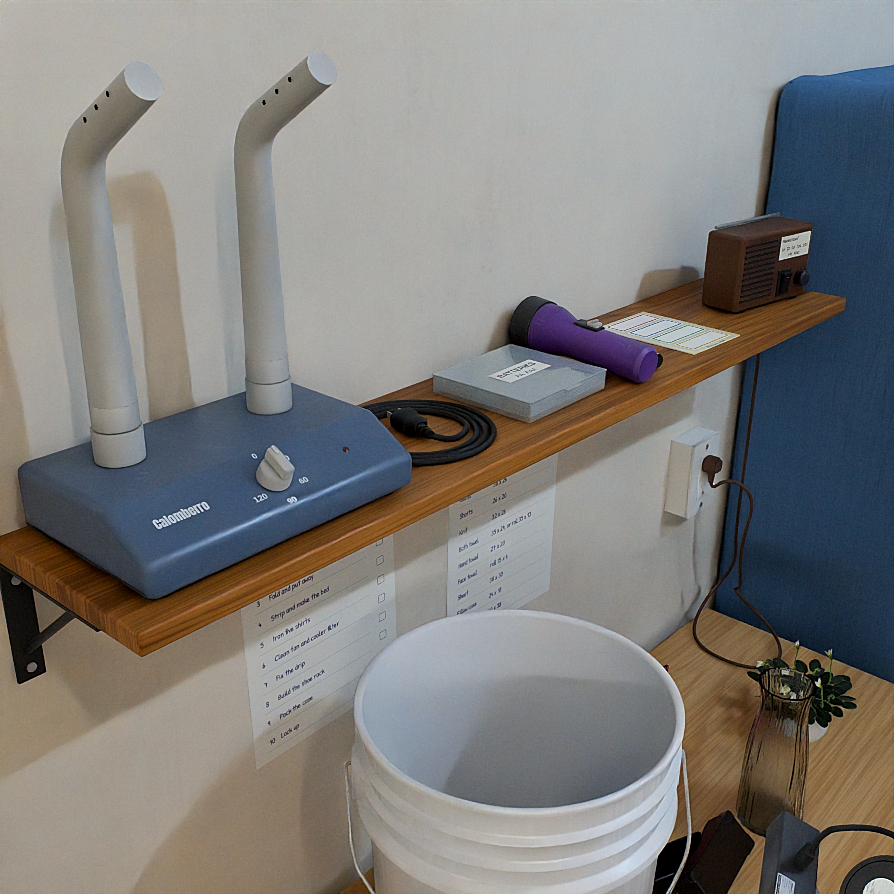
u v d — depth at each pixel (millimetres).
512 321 1228
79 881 1008
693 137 1449
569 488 1459
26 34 761
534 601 1472
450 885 921
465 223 1156
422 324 1149
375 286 1081
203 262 921
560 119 1228
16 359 820
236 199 850
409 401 1098
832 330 1618
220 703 1080
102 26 800
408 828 937
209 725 1077
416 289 1127
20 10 754
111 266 762
